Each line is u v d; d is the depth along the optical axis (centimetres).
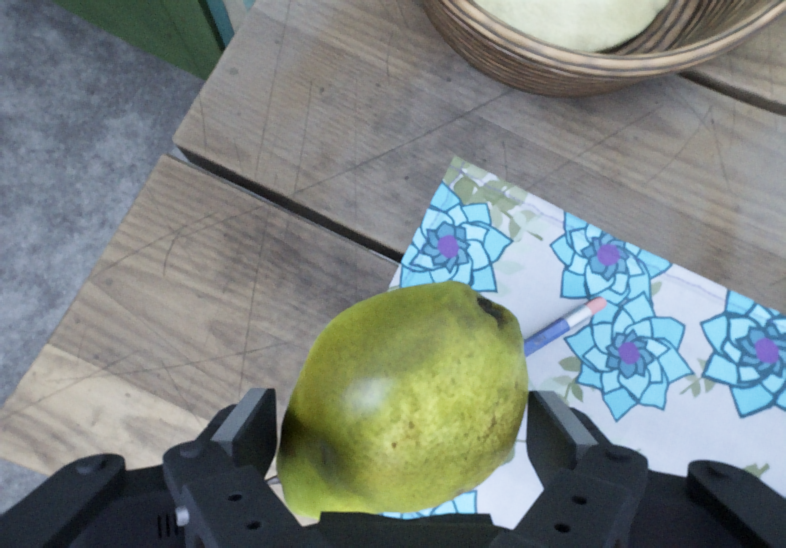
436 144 27.6
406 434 12.6
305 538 7.3
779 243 28.0
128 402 24.6
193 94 109.0
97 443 24.2
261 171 26.8
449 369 12.7
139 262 25.7
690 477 10.6
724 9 26.9
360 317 13.6
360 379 12.7
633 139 28.4
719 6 27.6
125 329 25.1
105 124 106.8
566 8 27.8
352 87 27.9
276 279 26.0
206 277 25.8
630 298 26.9
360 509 14.8
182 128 26.9
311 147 27.2
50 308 100.3
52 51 108.5
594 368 26.2
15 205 103.1
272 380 25.2
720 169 28.4
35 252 101.8
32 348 99.0
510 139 28.0
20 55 107.9
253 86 27.5
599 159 28.1
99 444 24.2
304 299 25.9
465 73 28.4
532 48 22.1
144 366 24.9
